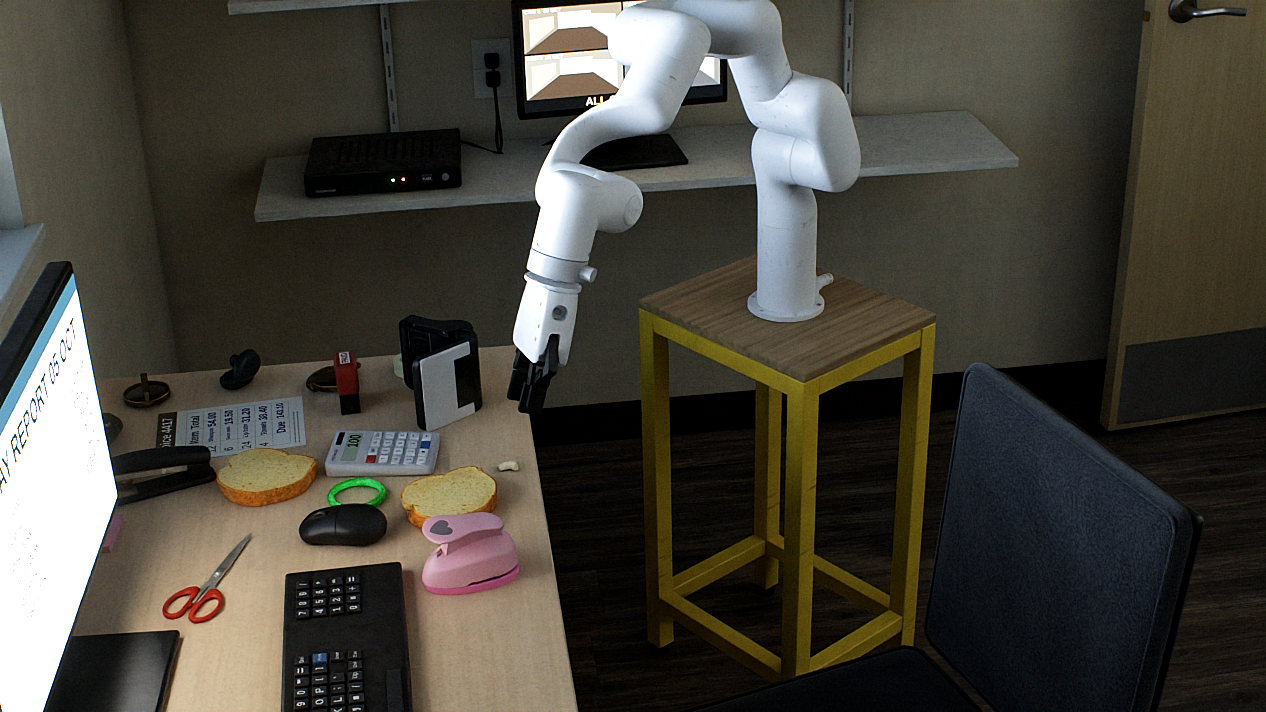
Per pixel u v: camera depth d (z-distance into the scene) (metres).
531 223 3.431
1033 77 3.432
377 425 2.244
